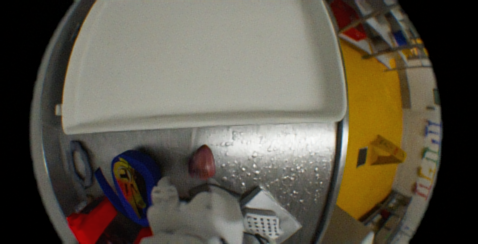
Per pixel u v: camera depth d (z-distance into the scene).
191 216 0.074
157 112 0.183
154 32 0.170
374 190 1.502
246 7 0.184
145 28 0.166
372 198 1.524
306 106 0.211
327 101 0.208
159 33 0.171
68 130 0.123
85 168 0.158
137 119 0.173
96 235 0.094
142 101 0.180
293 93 0.207
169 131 0.192
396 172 1.675
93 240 0.079
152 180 0.156
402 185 1.367
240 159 0.209
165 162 0.195
